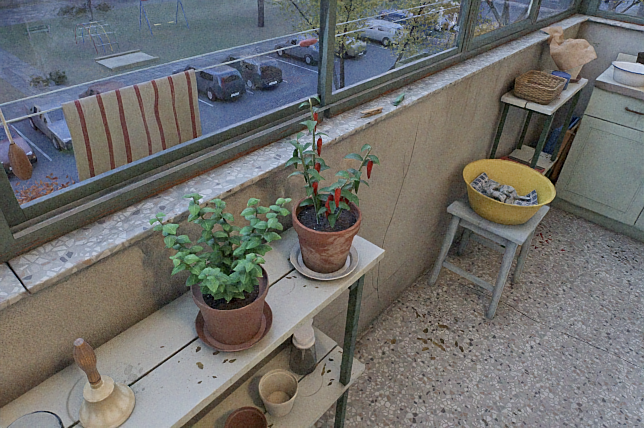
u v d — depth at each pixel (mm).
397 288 1904
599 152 2267
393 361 1685
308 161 805
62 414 645
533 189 1797
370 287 1653
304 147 833
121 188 741
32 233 639
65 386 683
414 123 1357
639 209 2248
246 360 741
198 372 717
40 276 605
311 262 899
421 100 1328
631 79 2044
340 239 836
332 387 1189
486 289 2024
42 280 599
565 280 2092
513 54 1693
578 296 2006
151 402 670
